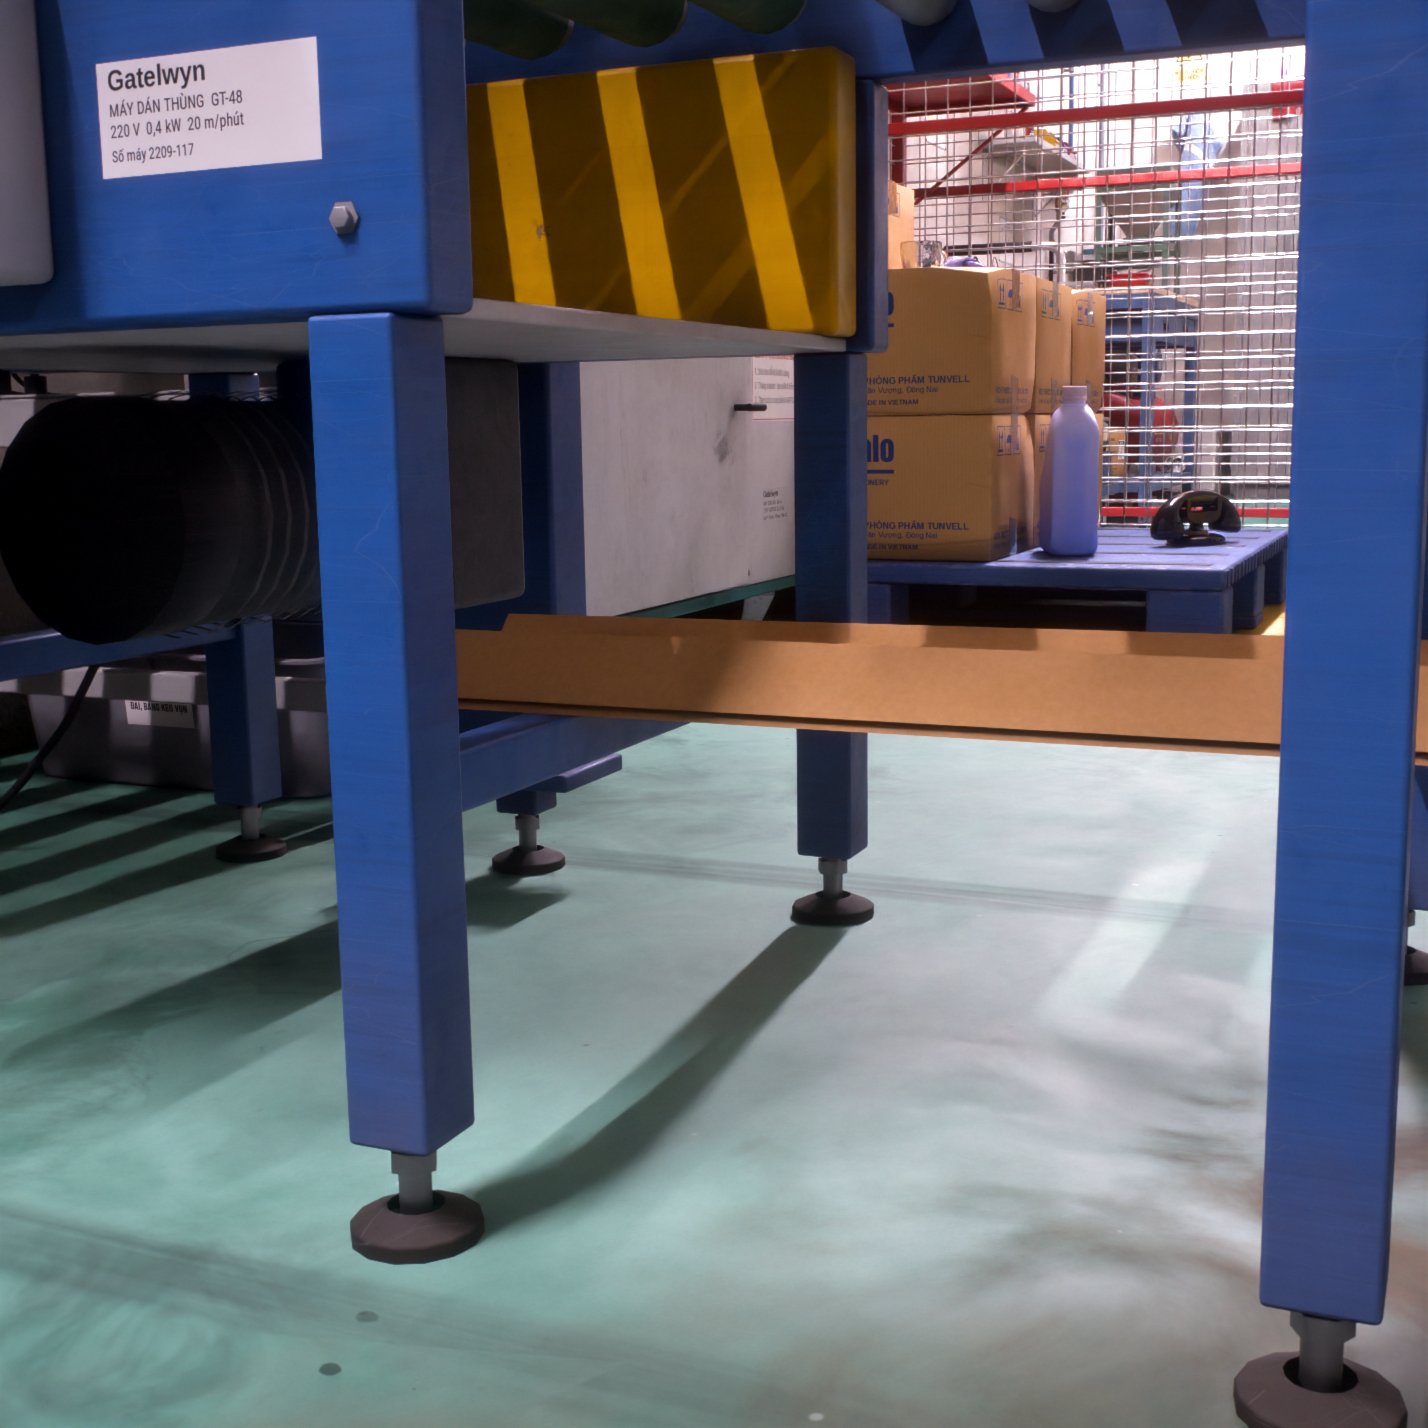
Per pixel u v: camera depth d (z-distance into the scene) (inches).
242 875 59.89
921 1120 38.09
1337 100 23.00
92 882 59.26
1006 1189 34.61
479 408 50.13
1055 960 49.11
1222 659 32.25
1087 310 137.52
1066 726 32.40
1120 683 32.61
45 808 71.02
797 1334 29.25
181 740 73.52
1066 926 52.36
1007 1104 38.89
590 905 55.49
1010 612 129.94
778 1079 40.60
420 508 30.42
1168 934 51.38
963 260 125.97
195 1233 33.26
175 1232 33.31
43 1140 37.73
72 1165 36.42
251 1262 32.07
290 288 30.09
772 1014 45.04
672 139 49.40
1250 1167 35.42
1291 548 24.12
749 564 104.66
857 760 52.79
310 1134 37.85
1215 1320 29.46
